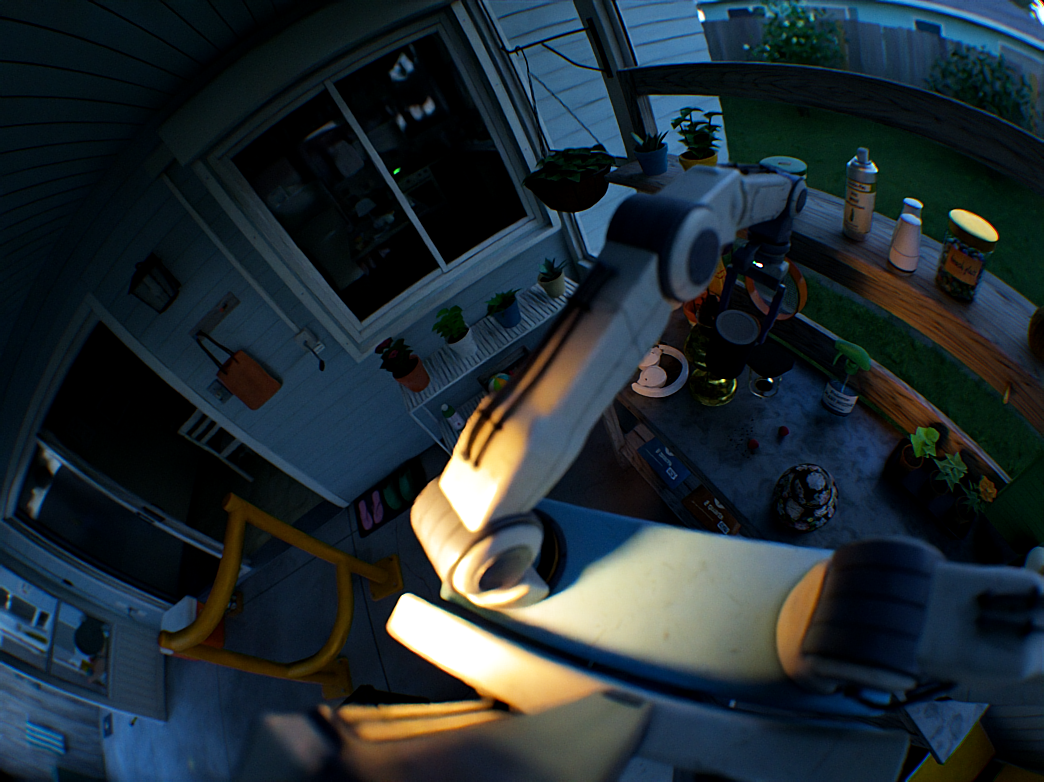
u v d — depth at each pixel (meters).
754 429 0.788
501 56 1.203
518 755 0.074
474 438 0.316
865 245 0.417
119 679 1.583
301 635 1.928
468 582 0.309
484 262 1.892
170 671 2.088
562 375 0.295
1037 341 0.162
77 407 2.350
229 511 1.216
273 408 1.833
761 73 0.434
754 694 0.240
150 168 0.867
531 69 1.342
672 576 0.348
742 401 0.844
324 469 2.219
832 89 0.338
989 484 0.318
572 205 0.985
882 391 0.619
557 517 0.445
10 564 1.057
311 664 1.359
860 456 0.623
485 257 1.882
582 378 0.291
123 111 0.567
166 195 1.006
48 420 1.894
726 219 0.303
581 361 0.288
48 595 1.455
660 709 0.218
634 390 0.990
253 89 0.862
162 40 0.425
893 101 0.254
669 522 1.582
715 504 1.254
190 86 0.793
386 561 2.019
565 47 1.314
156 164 0.873
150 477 3.080
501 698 0.270
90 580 1.682
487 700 0.274
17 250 0.491
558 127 1.579
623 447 1.673
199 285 1.302
